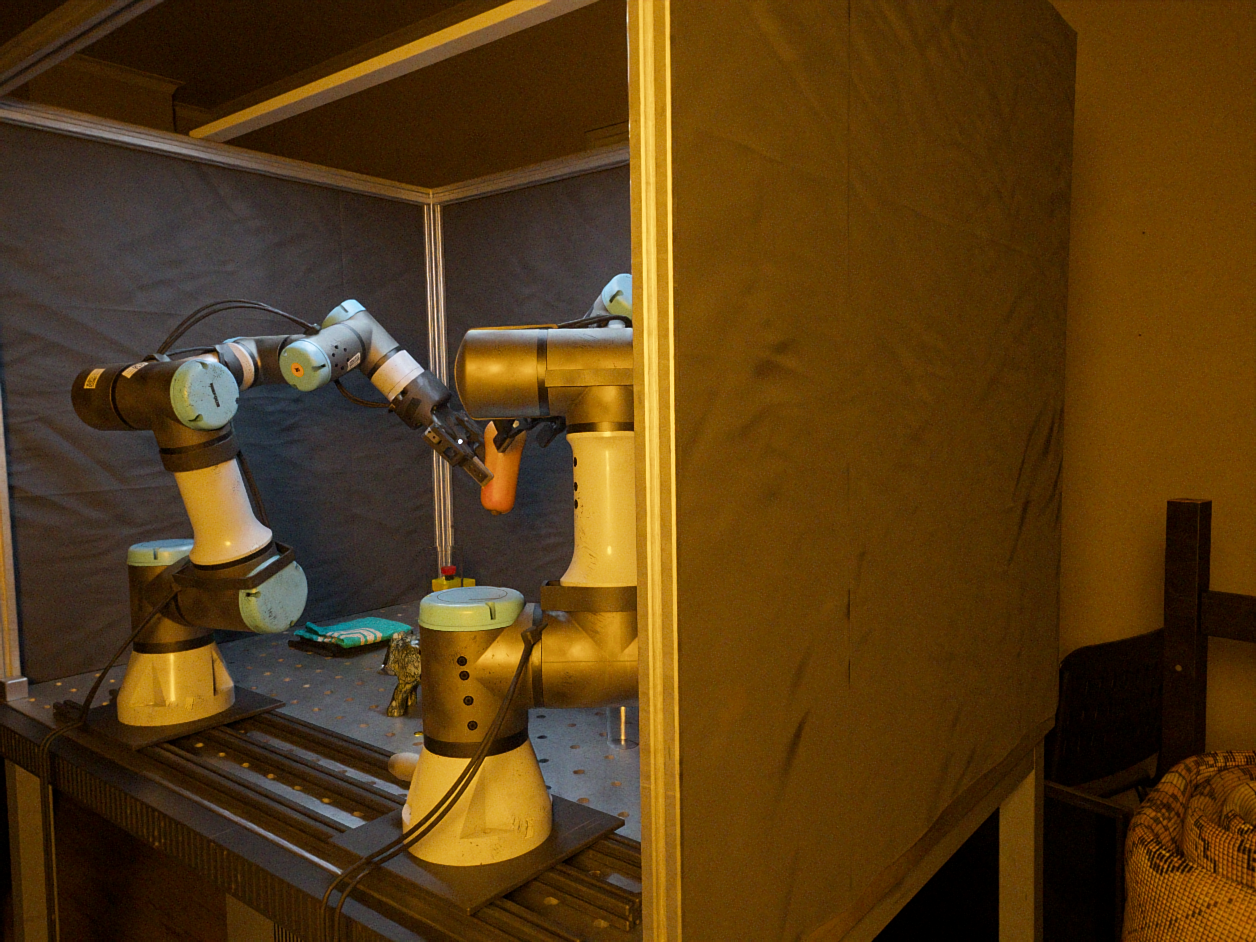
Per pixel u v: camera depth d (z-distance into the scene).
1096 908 1.272
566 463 1.714
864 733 0.741
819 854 0.694
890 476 0.759
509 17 1.041
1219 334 2.235
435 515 1.908
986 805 1.027
